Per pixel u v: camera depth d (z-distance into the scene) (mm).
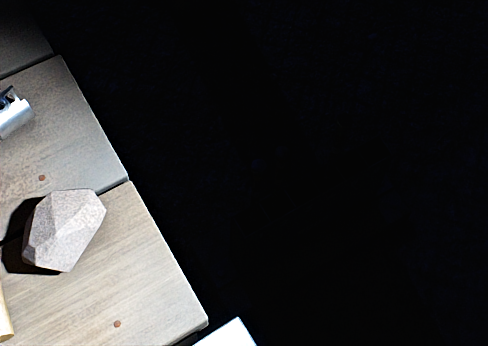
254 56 1647
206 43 1650
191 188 1506
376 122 1608
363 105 1622
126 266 812
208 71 1620
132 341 780
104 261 812
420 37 1709
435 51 1697
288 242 1397
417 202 1539
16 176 842
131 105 1570
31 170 847
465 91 1661
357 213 1480
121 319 788
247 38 1665
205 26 1668
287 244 1404
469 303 1461
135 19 1658
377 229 1470
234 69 1629
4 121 832
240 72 1627
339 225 1466
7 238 816
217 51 1644
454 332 1435
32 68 900
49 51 912
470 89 1664
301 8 1711
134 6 1672
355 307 1437
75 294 794
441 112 1629
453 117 1630
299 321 1414
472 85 1669
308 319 1419
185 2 1621
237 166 1535
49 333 775
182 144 1544
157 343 781
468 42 1716
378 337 1417
